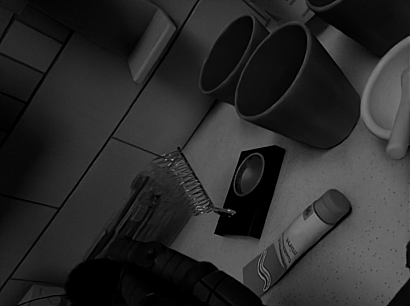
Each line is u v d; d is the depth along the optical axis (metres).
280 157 0.461
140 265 0.201
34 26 0.520
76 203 0.655
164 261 0.201
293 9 0.480
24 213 0.629
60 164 0.614
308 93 0.333
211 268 0.202
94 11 0.529
